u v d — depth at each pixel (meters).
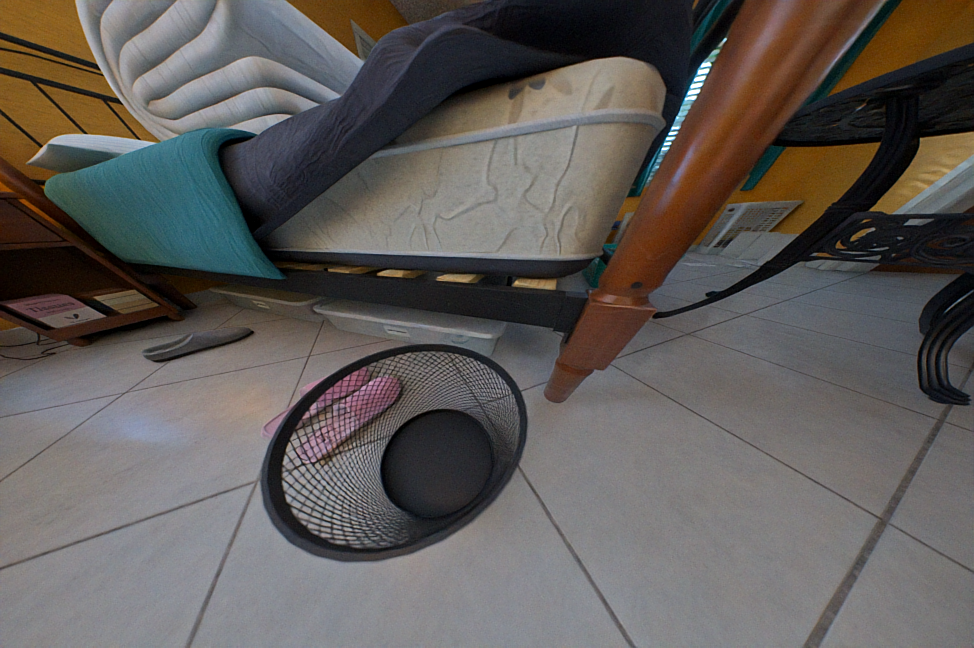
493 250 0.311
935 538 0.270
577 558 0.261
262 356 0.683
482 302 0.347
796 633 0.211
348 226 0.372
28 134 0.682
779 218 1.869
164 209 0.451
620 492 0.323
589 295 0.286
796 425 0.417
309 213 0.382
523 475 0.347
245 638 0.216
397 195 0.301
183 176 0.365
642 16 0.190
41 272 0.769
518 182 0.240
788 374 0.549
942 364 0.461
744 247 2.015
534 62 0.192
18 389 0.567
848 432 0.402
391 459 0.373
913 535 0.273
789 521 0.288
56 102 0.735
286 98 0.418
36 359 0.698
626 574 0.249
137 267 0.869
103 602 0.239
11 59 0.664
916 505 0.300
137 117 0.547
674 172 0.167
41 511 0.318
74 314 0.742
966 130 0.582
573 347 0.323
